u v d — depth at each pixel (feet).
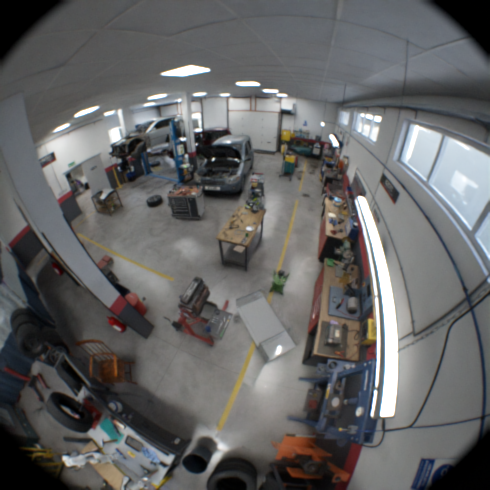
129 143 18.020
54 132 11.392
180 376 7.852
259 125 34.710
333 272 9.691
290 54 4.060
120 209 20.279
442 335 2.356
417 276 4.246
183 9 1.187
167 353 8.779
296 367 8.367
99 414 3.615
